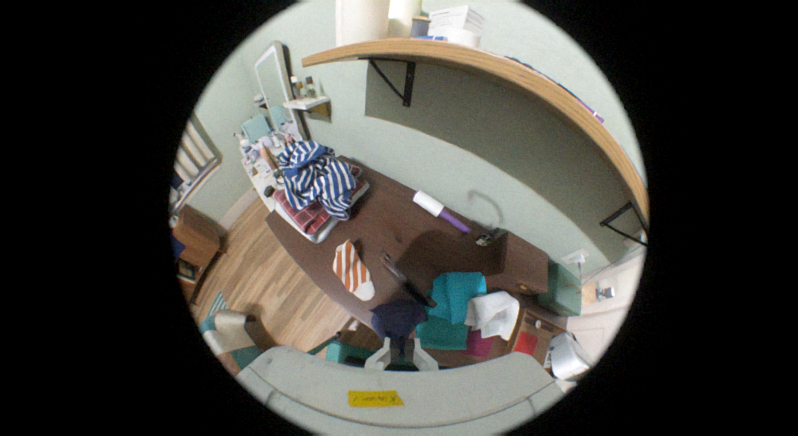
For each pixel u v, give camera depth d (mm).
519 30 77
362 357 601
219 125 497
